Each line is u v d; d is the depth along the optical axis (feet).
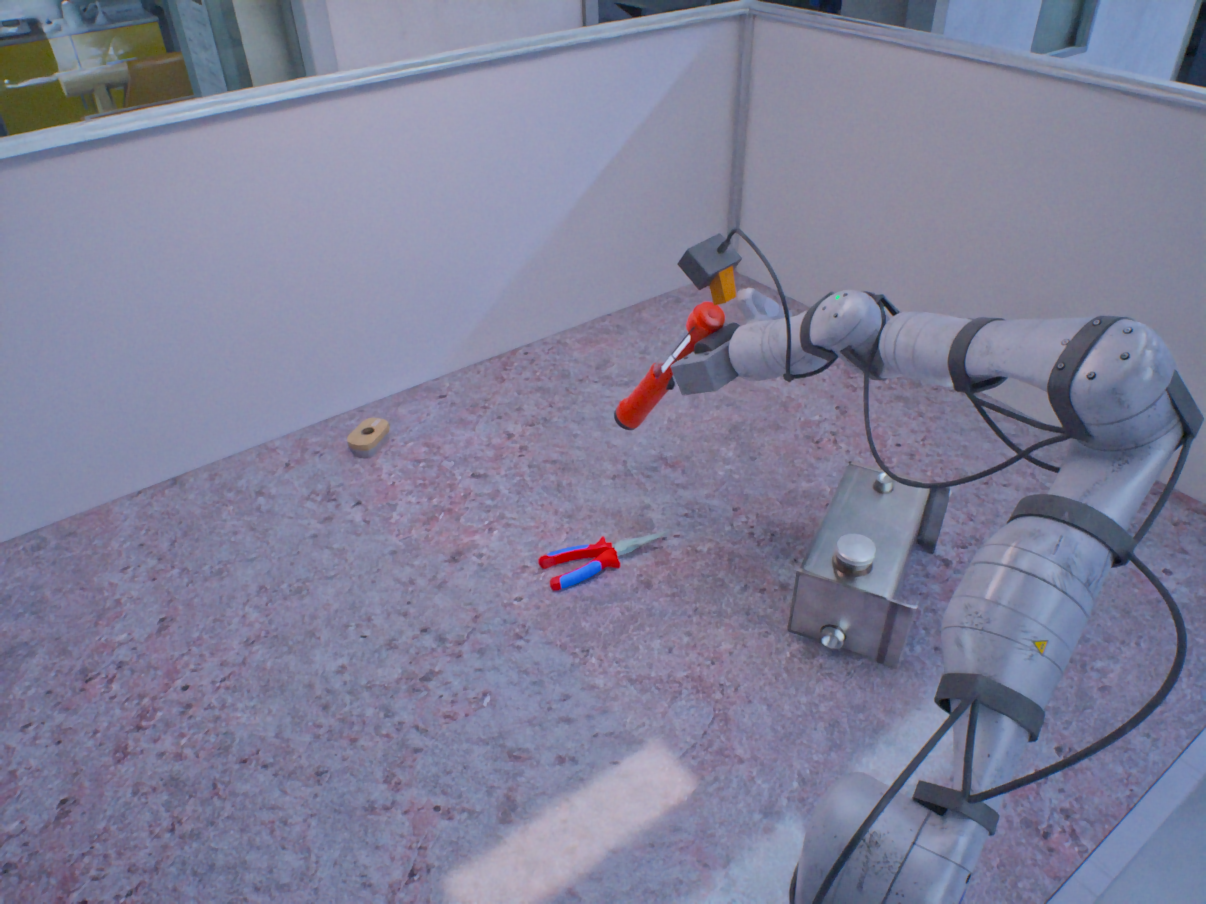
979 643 2.005
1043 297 4.705
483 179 5.083
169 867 3.002
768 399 5.275
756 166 6.115
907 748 3.310
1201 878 5.619
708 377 3.563
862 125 5.249
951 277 5.143
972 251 4.960
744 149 6.136
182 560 4.271
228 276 4.462
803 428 5.022
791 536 4.291
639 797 3.182
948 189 4.934
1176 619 1.798
